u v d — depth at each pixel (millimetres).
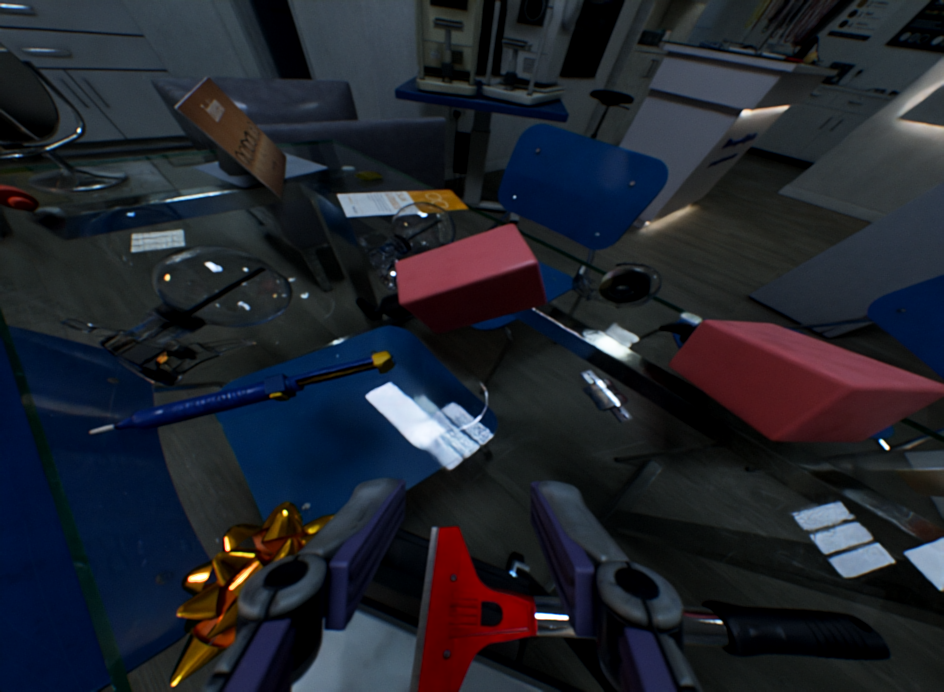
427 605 162
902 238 1125
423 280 252
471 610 163
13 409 251
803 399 193
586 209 716
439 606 162
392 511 71
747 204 2653
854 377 179
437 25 1042
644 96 2952
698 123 1507
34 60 1536
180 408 210
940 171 2302
